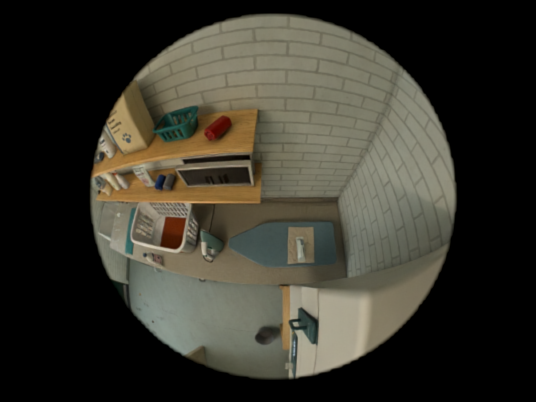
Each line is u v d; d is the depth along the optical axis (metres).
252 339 1.355
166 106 0.512
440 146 0.248
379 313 0.093
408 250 0.428
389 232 0.578
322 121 0.641
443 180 0.258
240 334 1.386
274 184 1.076
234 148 0.471
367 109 0.548
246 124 0.531
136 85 0.295
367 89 0.460
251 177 0.747
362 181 0.849
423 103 0.265
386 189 0.616
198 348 1.079
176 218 1.165
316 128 0.678
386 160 0.600
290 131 0.700
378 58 0.306
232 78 0.461
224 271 0.994
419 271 0.108
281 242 1.007
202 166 0.670
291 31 0.289
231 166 0.676
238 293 1.680
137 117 0.382
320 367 0.129
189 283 1.695
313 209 1.228
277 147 0.789
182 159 0.713
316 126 0.668
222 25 0.240
